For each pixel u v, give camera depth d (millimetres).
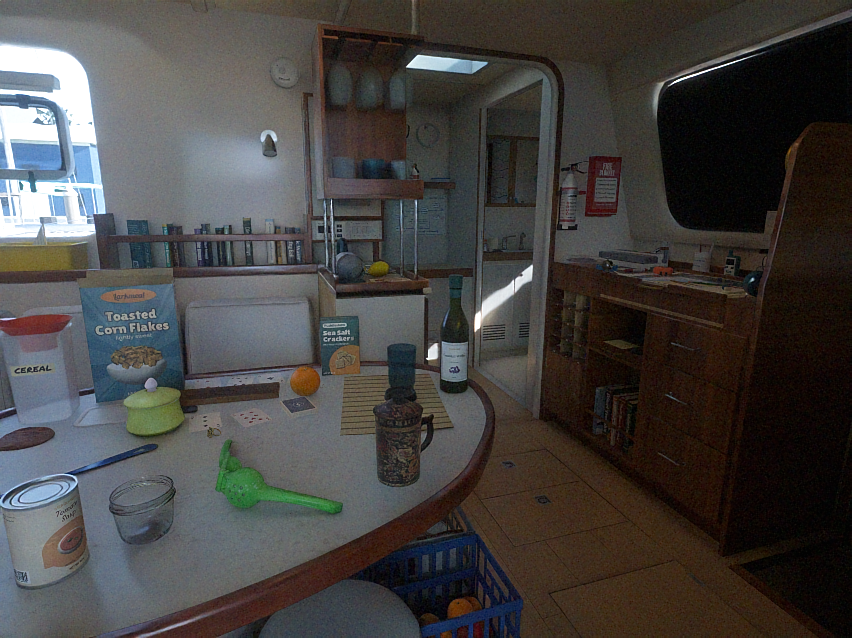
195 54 1895
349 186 1498
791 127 1759
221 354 1784
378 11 1858
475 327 3615
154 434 992
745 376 1543
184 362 1815
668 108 2219
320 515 738
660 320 1843
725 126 1991
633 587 1533
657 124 2306
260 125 2016
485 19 1917
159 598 580
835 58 1565
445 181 3777
